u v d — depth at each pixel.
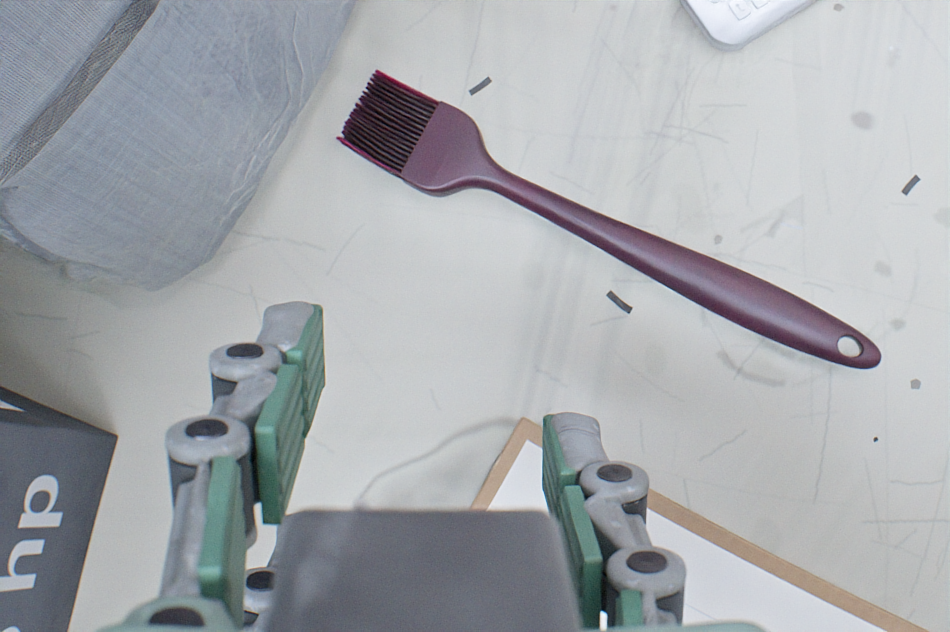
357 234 0.509
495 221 0.514
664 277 0.497
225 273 0.499
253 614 0.211
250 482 0.179
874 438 0.485
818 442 0.484
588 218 0.504
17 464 0.385
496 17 0.550
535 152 0.527
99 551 0.448
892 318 0.505
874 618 0.453
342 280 0.501
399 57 0.541
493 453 0.477
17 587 0.389
